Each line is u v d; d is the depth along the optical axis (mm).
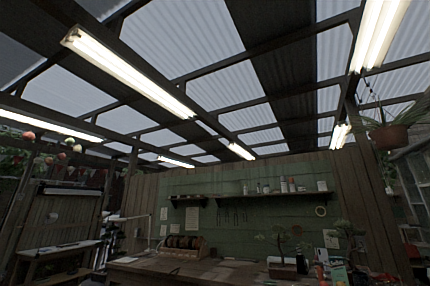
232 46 1744
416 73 2075
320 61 1918
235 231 1979
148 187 2789
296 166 1920
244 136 3699
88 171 3990
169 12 1459
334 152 1825
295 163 1934
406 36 1653
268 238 1815
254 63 1943
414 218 3200
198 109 2201
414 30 1583
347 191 1674
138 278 1632
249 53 1736
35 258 2663
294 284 1219
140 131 3379
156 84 1595
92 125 2635
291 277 1289
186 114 2082
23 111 1996
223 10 1437
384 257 1432
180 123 2979
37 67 1949
